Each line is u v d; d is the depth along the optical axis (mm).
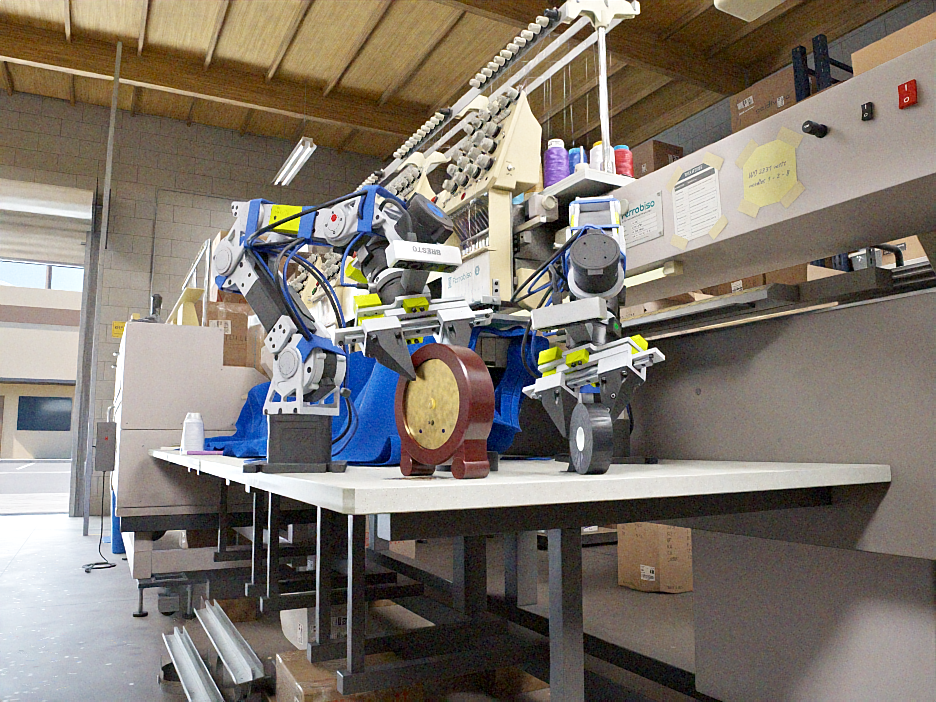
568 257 923
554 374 898
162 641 2696
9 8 5832
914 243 2697
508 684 2136
